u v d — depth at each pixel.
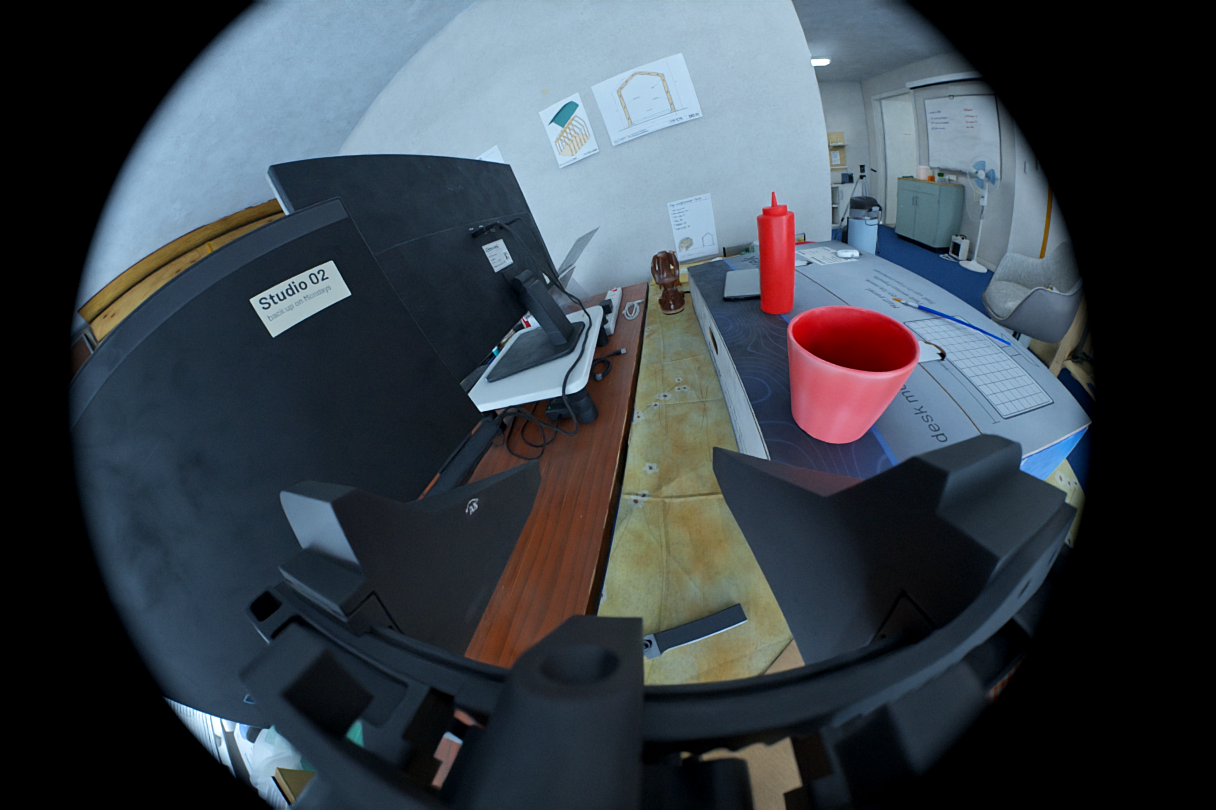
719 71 0.587
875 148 1.883
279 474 0.125
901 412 0.165
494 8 0.498
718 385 0.479
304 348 0.141
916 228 1.607
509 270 0.508
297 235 0.122
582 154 0.962
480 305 0.422
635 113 0.798
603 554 0.329
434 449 0.245
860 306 0.293
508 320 0.493
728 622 0.195
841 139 2.127
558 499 0.408
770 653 0.167
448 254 0.360
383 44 0.482
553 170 1.048
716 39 0.491
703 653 0.193
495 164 0.533
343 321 0.165
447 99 0.840
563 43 0.622
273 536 0.115
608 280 1.389
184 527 0.060
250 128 0.395
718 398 0.454
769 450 0.210
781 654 0.160
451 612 0.053
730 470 0.078
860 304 0.296
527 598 0.296
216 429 0.089
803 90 0.518
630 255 1.262
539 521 0.387
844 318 0.179
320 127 0.736
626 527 0.336
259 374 0.114
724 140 0.783
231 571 0.082
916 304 0.234
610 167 0.989
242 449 0.104
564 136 0.925
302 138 0.711
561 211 1.184
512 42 0.629
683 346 0.627
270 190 0.861
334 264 0.151
